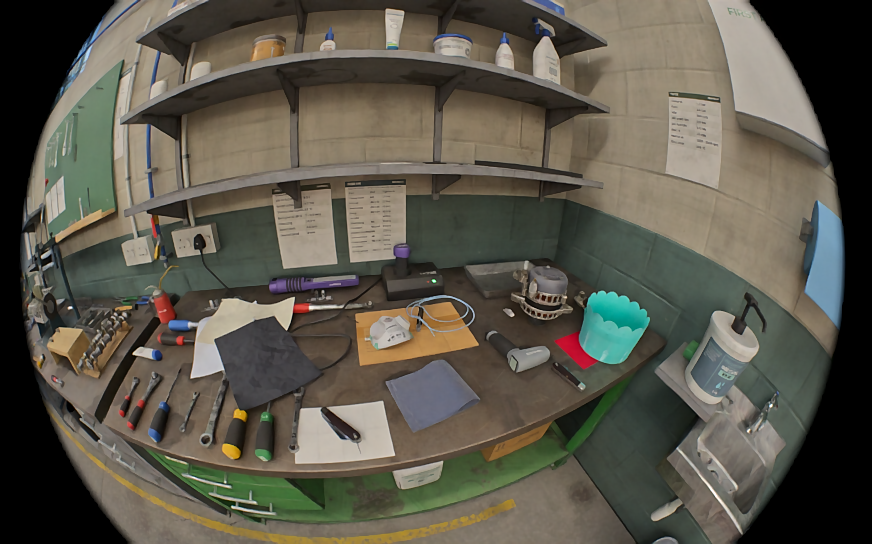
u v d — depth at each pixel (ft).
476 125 2.793
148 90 1.185
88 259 1.388
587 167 3.047
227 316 2.040
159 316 1.735
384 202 2.881
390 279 2.673
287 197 2.518
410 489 2.562
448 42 1.670
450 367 1.772
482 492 2.510
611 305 2.122
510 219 3.459
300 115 2.204
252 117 2.023
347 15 1.810
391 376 1.739
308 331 2.118
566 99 2.222
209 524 1.276
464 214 3.235
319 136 2.369
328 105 2.253
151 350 1.287
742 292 1.101
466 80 2.143
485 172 2.187
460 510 2.618
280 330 2.004
